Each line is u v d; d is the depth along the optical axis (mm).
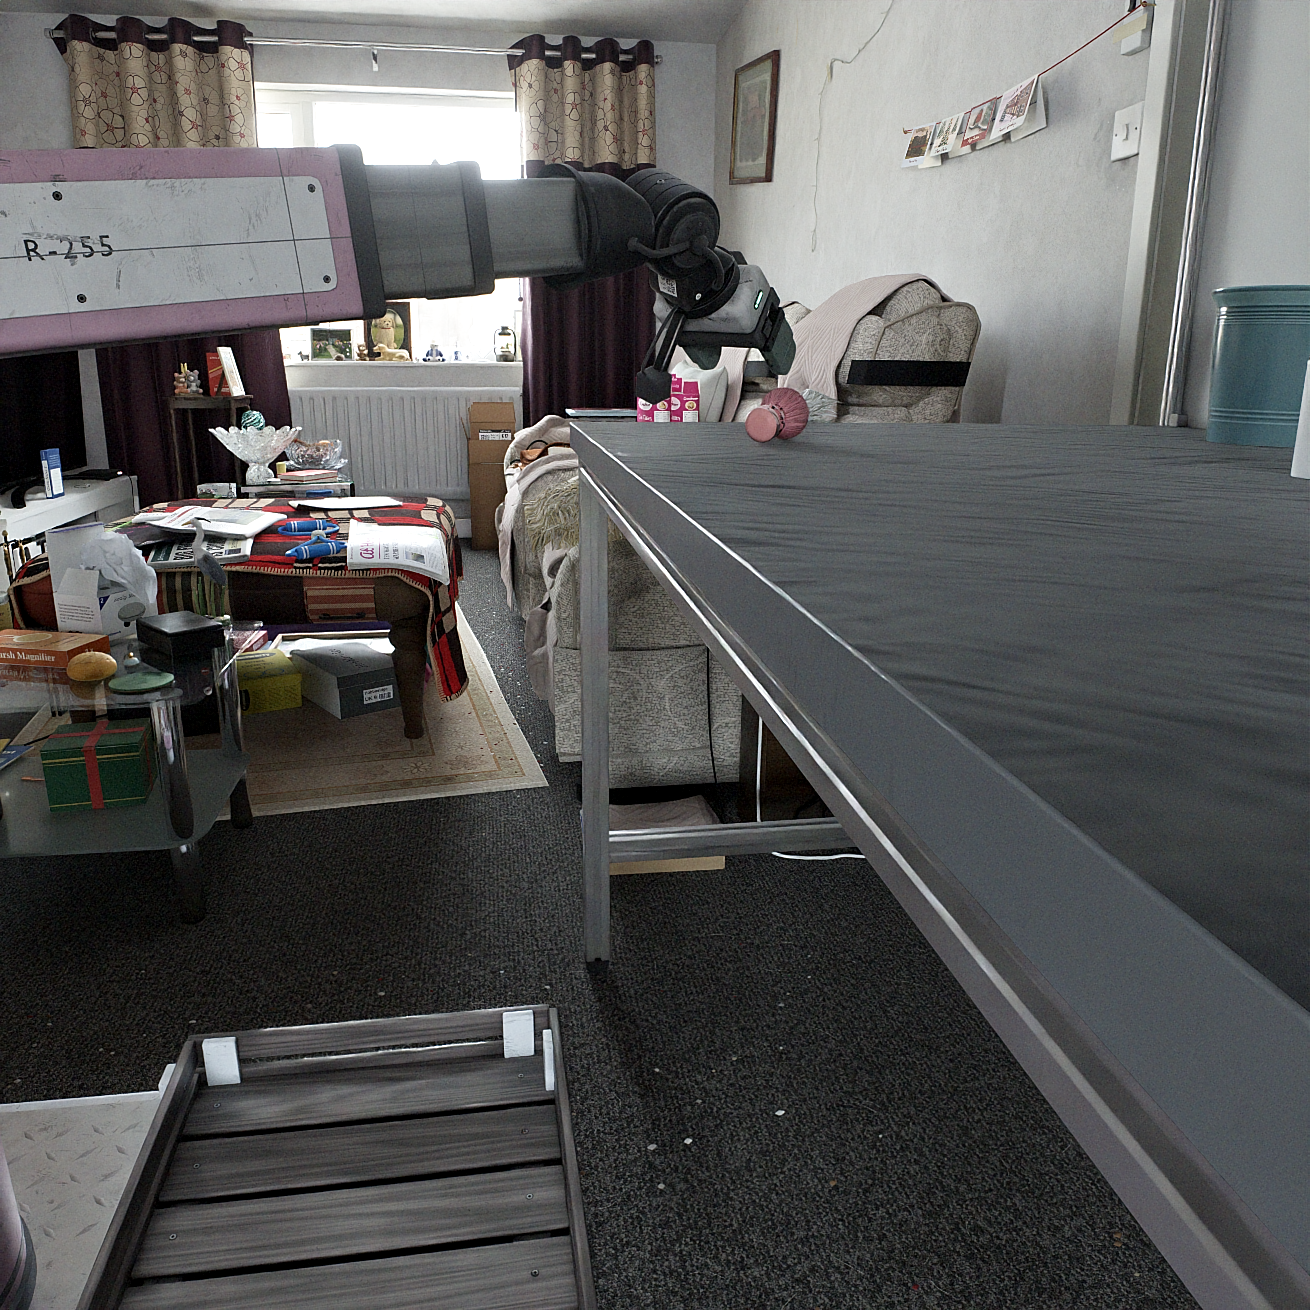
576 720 1964
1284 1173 129
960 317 2059
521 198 717
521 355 5073
